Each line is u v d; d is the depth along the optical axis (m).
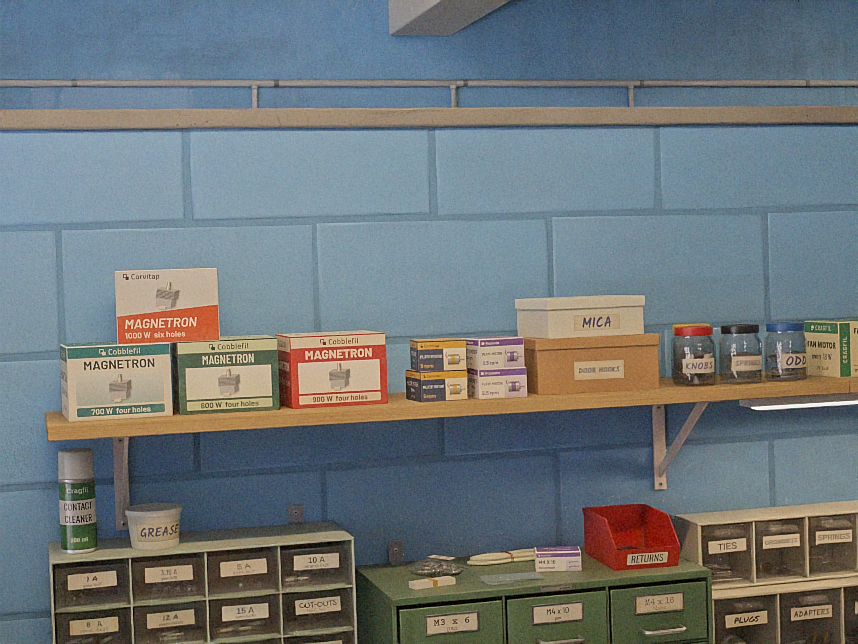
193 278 2.136
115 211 2.293
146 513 2.171
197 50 4.479
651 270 2.527
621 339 2.291
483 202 2.447
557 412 2.487
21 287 2.259
